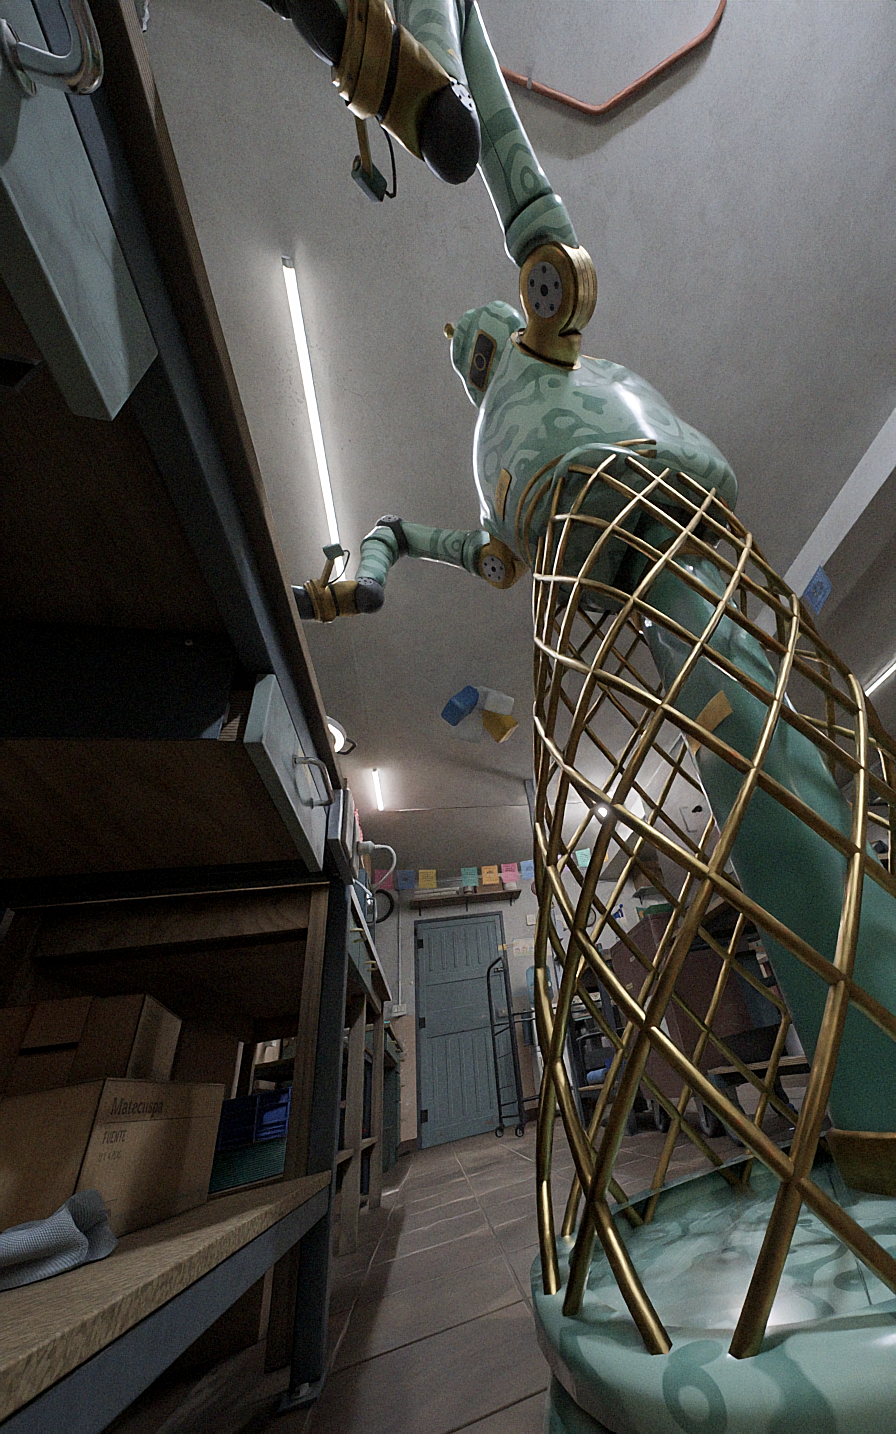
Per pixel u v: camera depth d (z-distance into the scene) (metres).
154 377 0.331
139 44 0.271
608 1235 0.203
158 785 0.547
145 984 1.130
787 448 2.253
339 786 0.865
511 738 3.691
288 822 0.635
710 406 2.040
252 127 1.268
